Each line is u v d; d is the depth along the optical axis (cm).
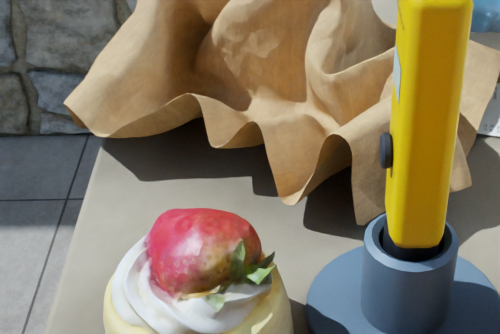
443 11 25.4
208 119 42.0
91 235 40.8
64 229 179.7
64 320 36.4
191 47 50.6
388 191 32.4
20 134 207.3
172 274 30.5
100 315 36.6
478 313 36.1
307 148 44.3
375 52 52.9
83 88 42.8
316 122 45.9
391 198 31.3
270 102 49.2
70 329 35.9
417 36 26.1
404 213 31.0
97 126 42.7
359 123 36.5
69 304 37.1
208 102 42.6
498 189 43.5
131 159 45.7
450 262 33.1
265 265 31.8
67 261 39.4
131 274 31.4
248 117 48.1
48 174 195.2
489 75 49.9
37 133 207.3
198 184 43.9
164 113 42.6
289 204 40.2
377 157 37.6
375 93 45.6
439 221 31.4
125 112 44.3
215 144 41.9
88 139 206.3
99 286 38.0
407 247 32.3
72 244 40.4
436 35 26.0
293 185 41.8
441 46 26.2
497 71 50.2
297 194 41.1
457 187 39.7
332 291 37.2
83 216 41.9
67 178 193.9
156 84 46.3
